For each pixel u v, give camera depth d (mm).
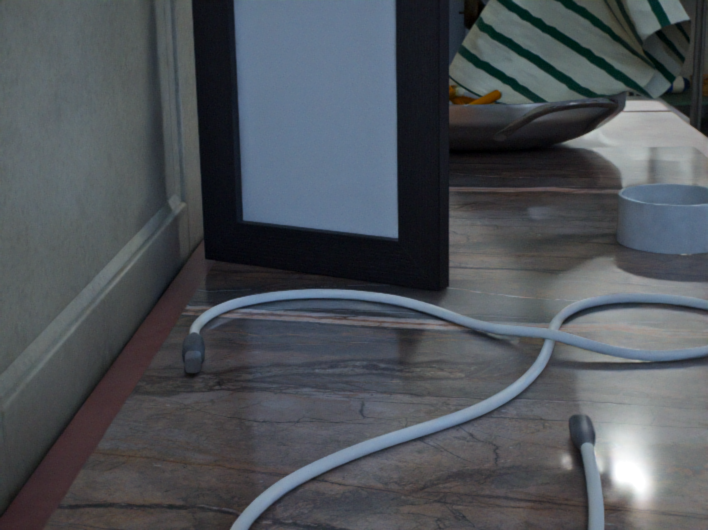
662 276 788
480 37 1305
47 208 580
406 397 591
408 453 528
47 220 580
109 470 517
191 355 626
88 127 651
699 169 1130
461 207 994
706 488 490
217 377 623
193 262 852
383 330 691
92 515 477
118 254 710
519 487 494
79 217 633
